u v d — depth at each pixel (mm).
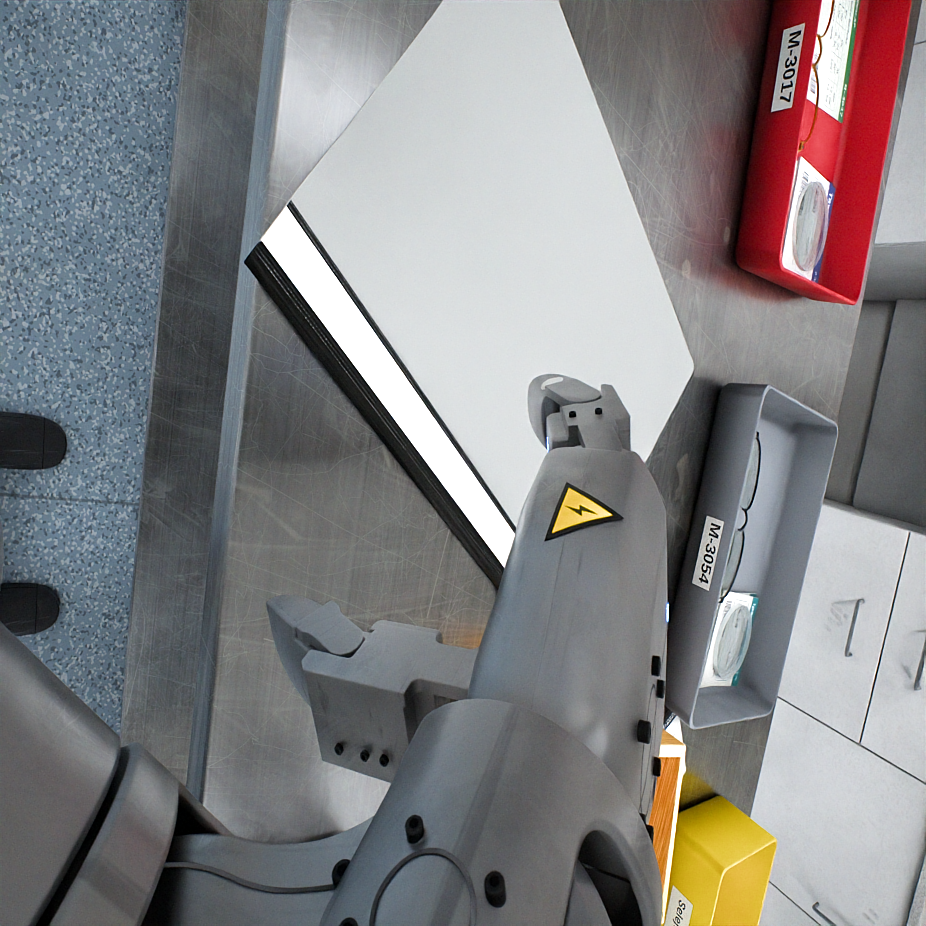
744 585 601
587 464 158
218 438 950
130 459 1058
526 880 83
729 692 611
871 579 1604
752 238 478
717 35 438
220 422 947
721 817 614
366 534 338
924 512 1956
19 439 927
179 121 841
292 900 92
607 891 117
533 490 157
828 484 2250
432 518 363
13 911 64
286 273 282
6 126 881
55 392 975
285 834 341
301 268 285
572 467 158
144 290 1025
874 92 538
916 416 1992
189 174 860
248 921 89
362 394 316
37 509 989
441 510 359
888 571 1571
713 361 506
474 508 374
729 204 482
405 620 364
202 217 880
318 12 274
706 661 573
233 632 302
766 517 603
